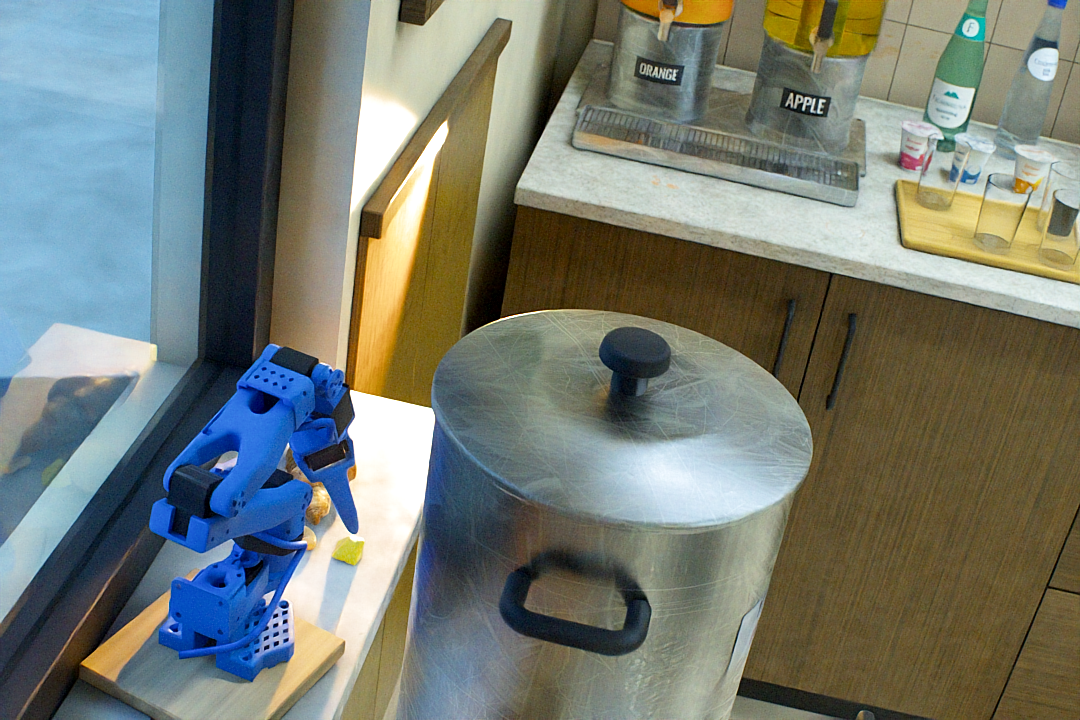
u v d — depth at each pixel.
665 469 0.866
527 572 0.871
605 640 0.835
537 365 0.933
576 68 2.645
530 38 2.425
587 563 0.855
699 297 2.247
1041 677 2.468
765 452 0.901
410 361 1.923
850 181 2.387
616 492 0.848
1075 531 2.321
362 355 1.619
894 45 2.677
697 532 0.844
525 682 0.909
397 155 1.622
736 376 0.967
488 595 0.895
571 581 0.863
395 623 2.297
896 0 2.638
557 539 0.852
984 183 2.479
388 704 2.411
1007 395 2.231
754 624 0.954
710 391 0.936
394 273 1.693
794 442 0.920
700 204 2.238
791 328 2.244
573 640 0.836
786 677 2.562
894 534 2.384
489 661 0.916
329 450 1.237
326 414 1.197
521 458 0.863
